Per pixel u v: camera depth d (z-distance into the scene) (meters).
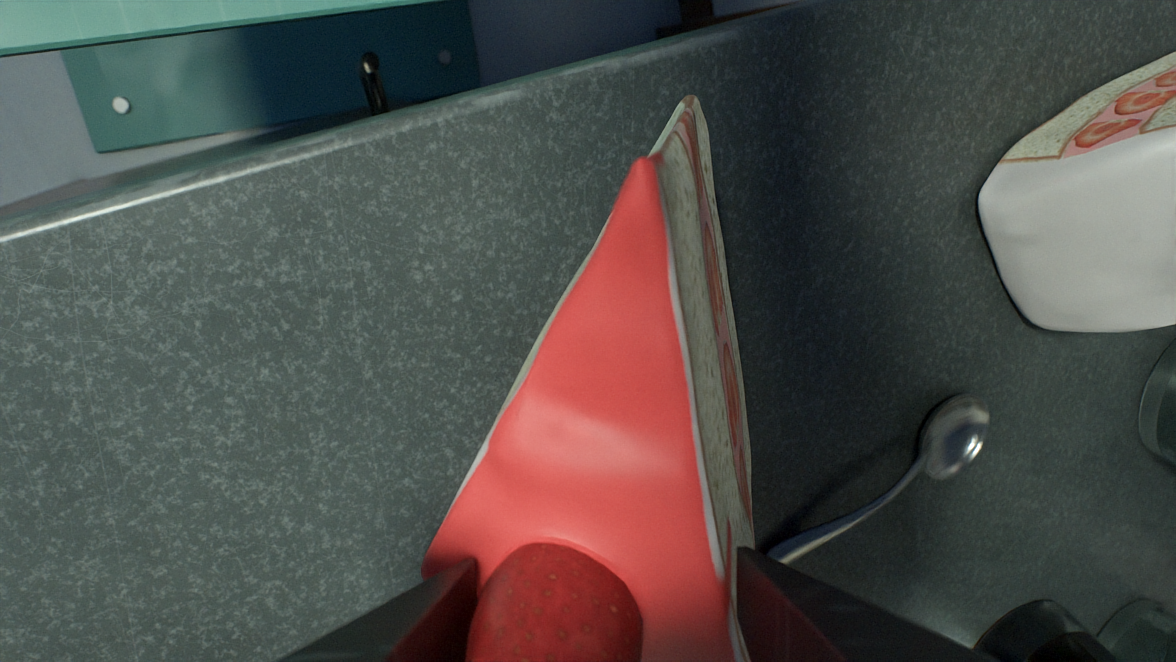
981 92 0.222
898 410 0.250
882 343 0.238
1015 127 0.231
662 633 0.097
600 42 1.088
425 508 0.193
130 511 0.166
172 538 0.171
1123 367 0.291
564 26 1.062
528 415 0.091
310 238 0.163
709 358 0.104
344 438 0.179
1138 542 0.336
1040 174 0.213
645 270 0.079
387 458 0.185
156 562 0.171
